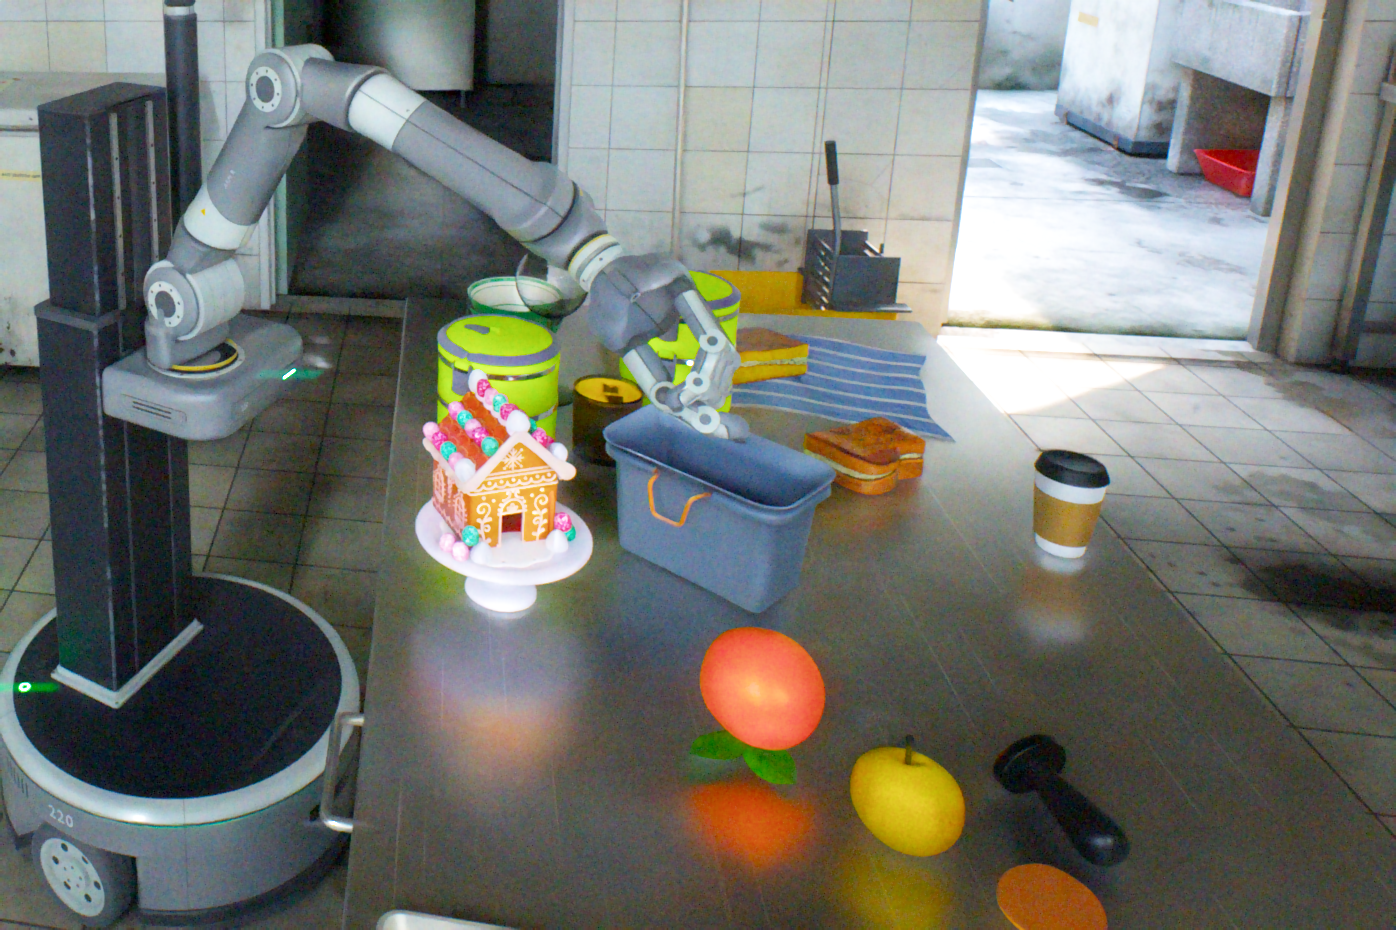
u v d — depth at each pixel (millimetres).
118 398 1807
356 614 2577
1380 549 2671
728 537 1256
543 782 1051
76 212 1793
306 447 3267
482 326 1513
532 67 7464
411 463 1575
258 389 1799
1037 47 6842
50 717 1938
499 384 1430
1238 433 3169
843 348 1855
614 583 1317
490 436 1229
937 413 1654
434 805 1031
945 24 3510
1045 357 3632
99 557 1910
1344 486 2914
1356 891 920
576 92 3781
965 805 1011
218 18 3965
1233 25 4851
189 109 1930
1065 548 1326
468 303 1887
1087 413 3298
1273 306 3585
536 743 1095
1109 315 3906
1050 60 6845
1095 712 1108
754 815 1009
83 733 1901
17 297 3657
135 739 1885
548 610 1276
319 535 2865
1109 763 1050
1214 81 5186
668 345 1582
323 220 5099
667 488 1299
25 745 1882
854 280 3320
